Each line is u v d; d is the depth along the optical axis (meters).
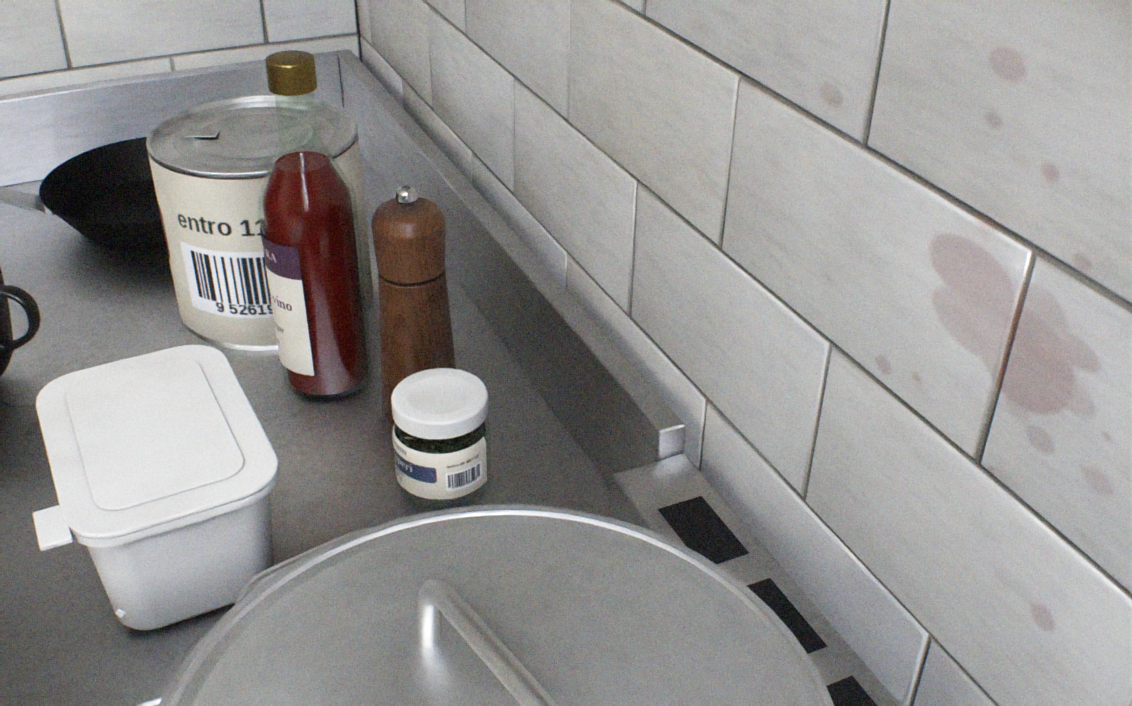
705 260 0.624
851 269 0.502
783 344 0.568
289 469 0.753
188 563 0.611
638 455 0.687
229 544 0.618
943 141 0.431
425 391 0.711
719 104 0.576
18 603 0.643
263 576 0.496
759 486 0.622
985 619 0.468
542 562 0.457
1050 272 0.396
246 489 0.600
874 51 0.458
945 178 0.435
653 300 0.697
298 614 0.432
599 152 0.725
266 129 0.873
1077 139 0.372
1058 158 0.381
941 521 0.482
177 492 0.595
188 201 0.813
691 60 0.592
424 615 0.400
